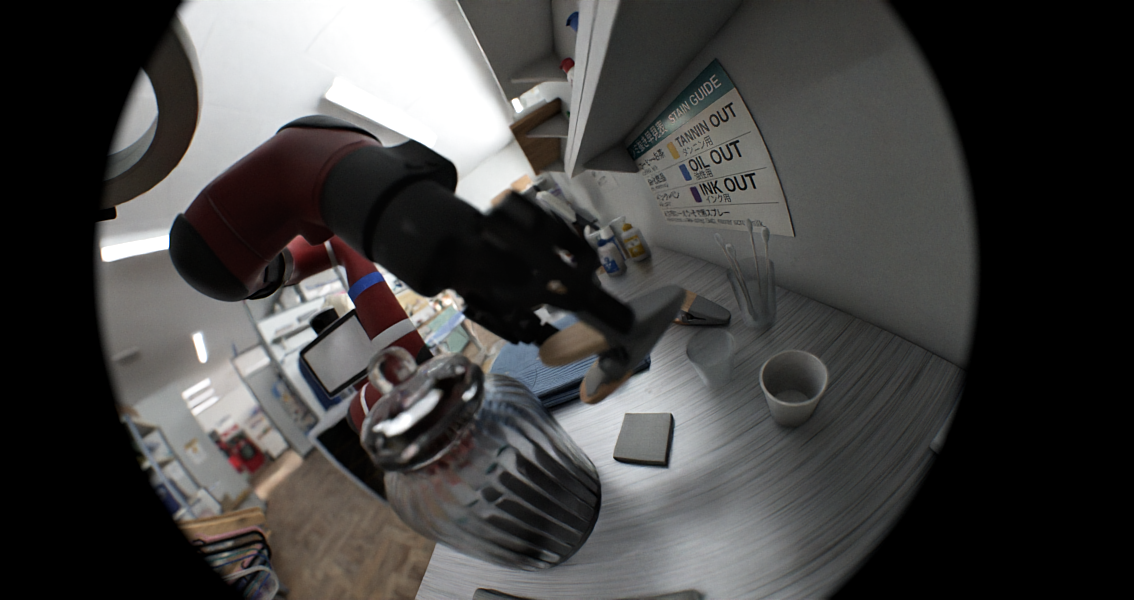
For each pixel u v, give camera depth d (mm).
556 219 105
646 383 270
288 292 2294
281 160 93
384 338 384
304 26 375
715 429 153
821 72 61
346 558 496
